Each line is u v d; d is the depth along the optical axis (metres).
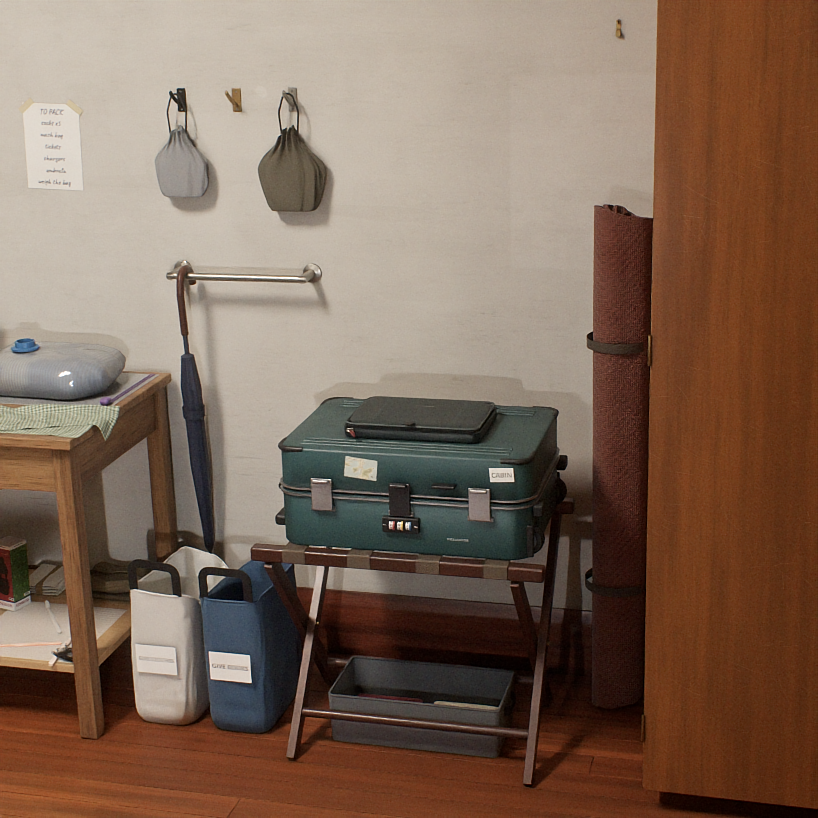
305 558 3.208
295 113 3.530
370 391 3.685
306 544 3.228
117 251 3.750
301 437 3.236
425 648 3.828
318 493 3.170
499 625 3.756
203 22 3.524
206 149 3.612
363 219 3.562
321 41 3.465
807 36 2.620
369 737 3.436
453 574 3.130
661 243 2.788
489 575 3.107
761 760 3.036
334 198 3.566
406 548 3.169
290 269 3.646
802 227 2.715
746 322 2.790
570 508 3.451
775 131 2.679
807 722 2.987
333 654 3.892
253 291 3.688
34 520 4.041
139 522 3.960
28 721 3.597
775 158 2.693
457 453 3.103
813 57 2.628
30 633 3.646
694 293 2.799
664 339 2.838
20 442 3.301
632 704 3.591
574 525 3.649
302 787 3.276
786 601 2.926
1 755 3.447
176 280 3.609
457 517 3.119
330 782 3.292
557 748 3.404
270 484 3.829
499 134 3.422
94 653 3.465
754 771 3.047
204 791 3.272
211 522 3.843
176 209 3.677
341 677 3.520
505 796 3.218
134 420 3.644
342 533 3.198
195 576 3.742
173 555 3.719
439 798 3.217
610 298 3.269
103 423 3.398
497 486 3.076
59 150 3.710
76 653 3.447
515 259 3.496
